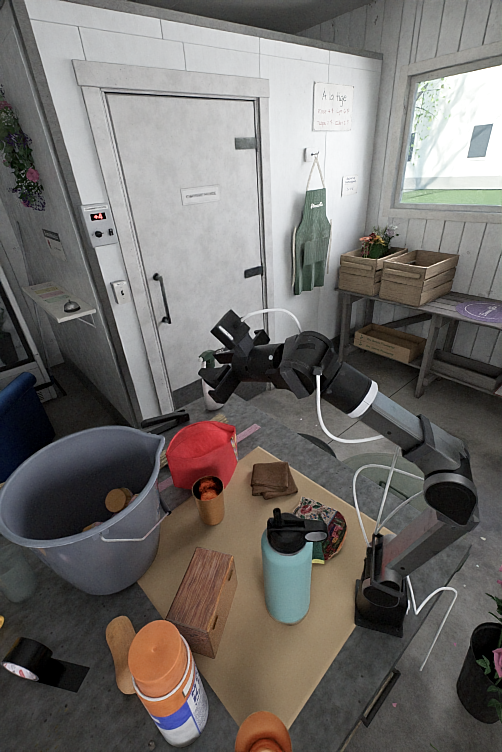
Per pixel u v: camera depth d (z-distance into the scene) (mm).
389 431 458
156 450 793
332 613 704
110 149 1584
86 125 1506
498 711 944
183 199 1903
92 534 588
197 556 712
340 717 573
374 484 974
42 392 2998
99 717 592
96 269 1740
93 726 583
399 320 3133
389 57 2464
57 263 2245
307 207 2440
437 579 747
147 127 1663
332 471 1024
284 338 2895
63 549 604
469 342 2790
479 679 1088
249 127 2006
